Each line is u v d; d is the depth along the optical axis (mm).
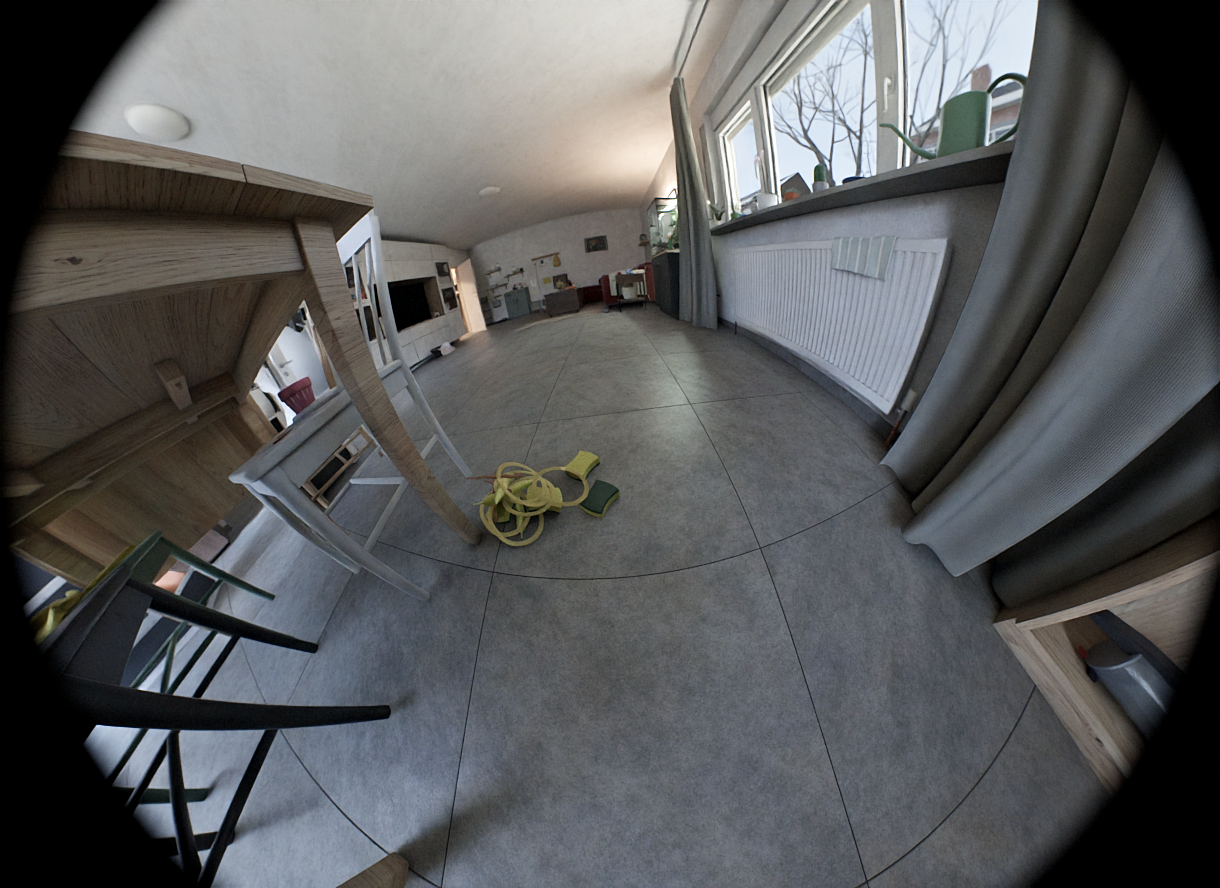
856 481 422
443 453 800
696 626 283
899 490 331
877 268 333
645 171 2242
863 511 344
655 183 2490
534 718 152
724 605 304
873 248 312
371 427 234
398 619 248
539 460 713
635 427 798
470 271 4046
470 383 1486
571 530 497
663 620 305
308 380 329
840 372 661
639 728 143
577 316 3257
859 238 345
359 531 434
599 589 373
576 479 625
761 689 154
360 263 1338
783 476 521
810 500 434
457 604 319
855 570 249
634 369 1217
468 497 595
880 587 191
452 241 3308
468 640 256
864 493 381
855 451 509
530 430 861
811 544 343
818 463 521
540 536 486
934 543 158
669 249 1820
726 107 558
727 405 841
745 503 485
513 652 253
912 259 206
